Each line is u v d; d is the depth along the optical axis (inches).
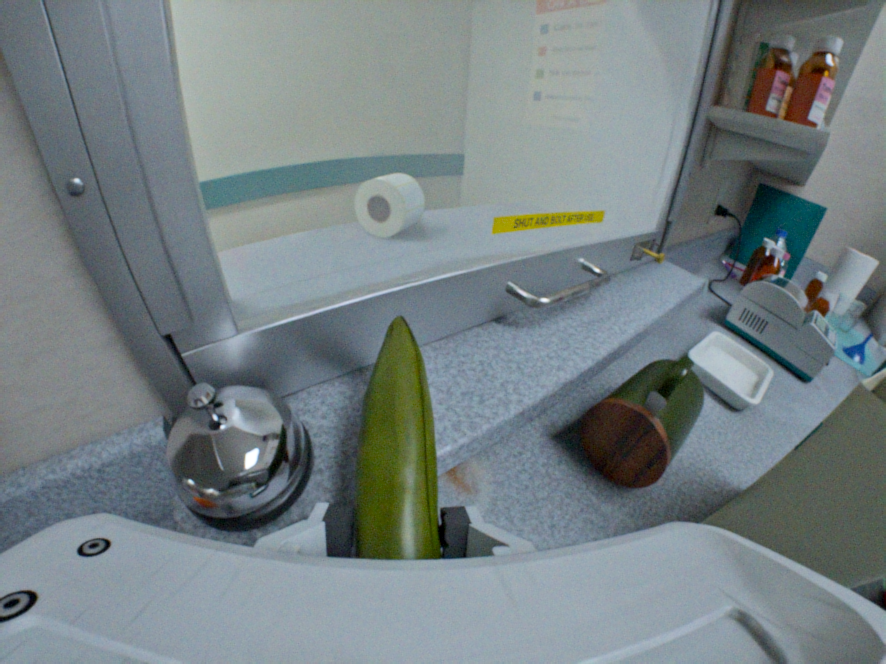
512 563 2.65
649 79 8.97
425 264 14.65
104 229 3.42
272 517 4.98
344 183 60.33
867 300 24.98
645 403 8.41
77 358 4.77
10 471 4.35
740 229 23.89
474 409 7.79
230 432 4.72
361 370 8.74
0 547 4.07
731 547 2.22
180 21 28.36
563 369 9.11
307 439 6.29
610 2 12.05
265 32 36.35
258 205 53.58
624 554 2.60
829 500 3.76
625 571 2.33
